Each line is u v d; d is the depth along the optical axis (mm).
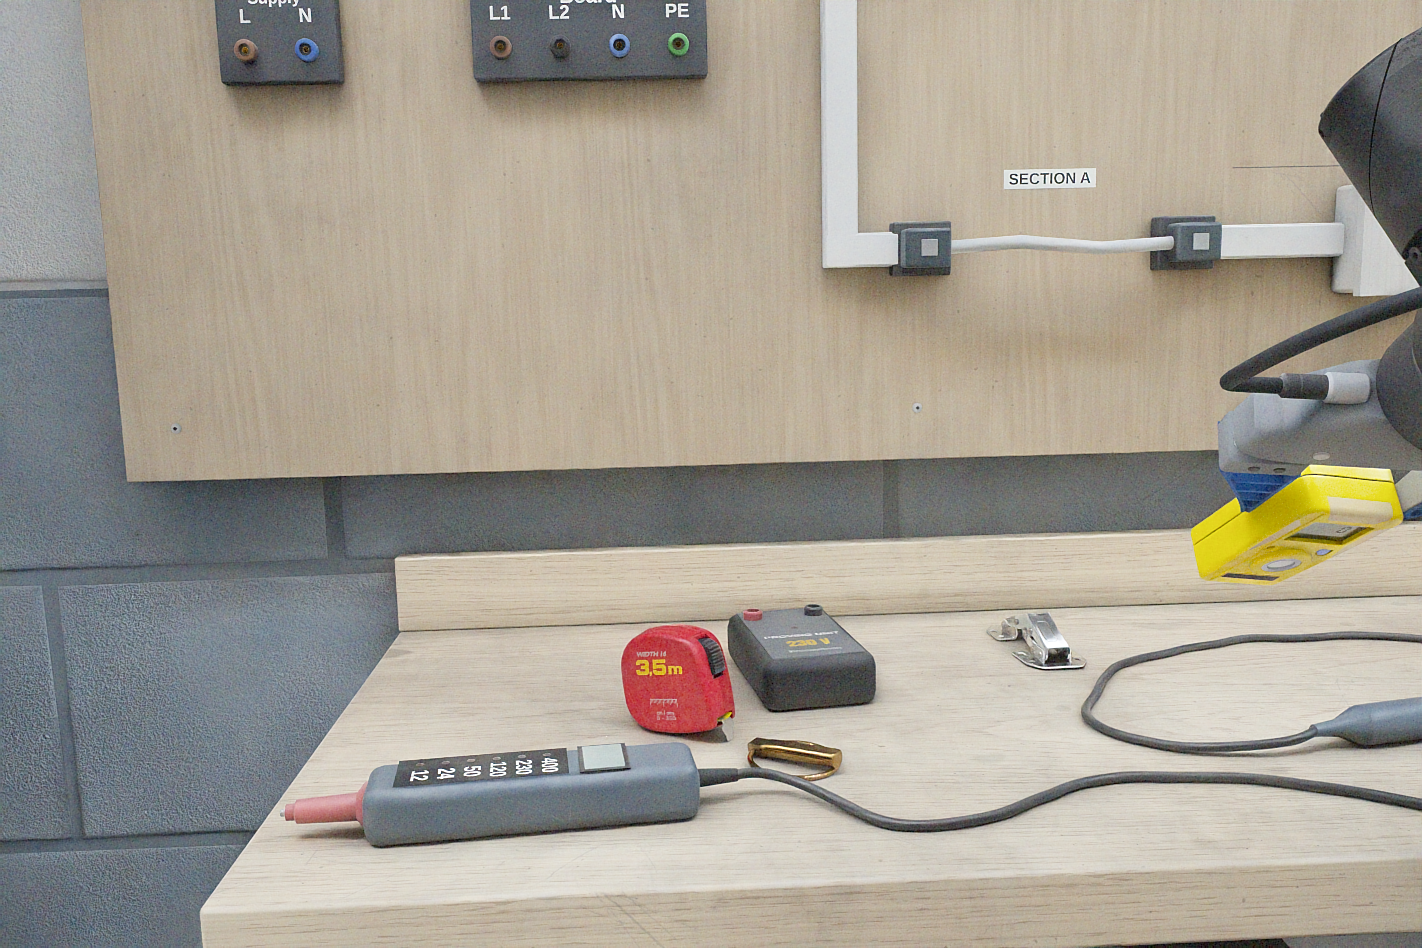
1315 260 928
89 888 1000
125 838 996
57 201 915
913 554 971
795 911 547
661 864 565
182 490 953
